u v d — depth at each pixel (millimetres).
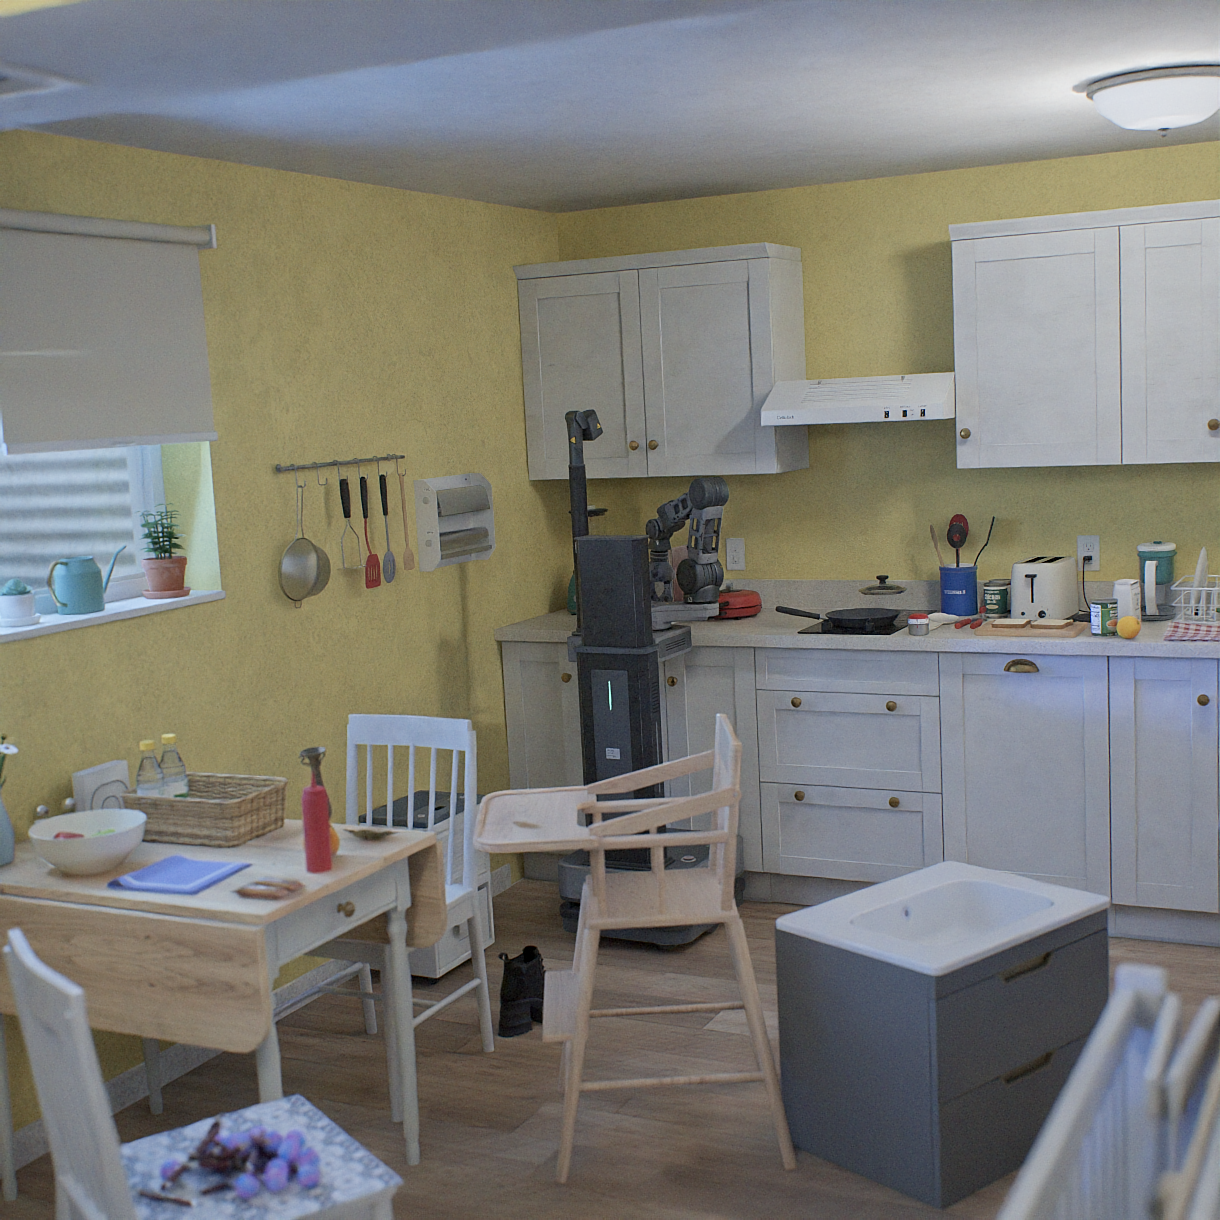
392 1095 3892
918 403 5032
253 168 4466
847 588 5671
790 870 5300
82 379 3874
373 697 5001
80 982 3297
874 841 5165
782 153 4752
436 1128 3855
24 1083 3782
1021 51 3434
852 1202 3406
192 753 4278
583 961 3552
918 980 3321
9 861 3534
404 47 2030
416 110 3757
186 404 4196
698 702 5372
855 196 5486
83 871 3400
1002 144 4800
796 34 3155
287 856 3480
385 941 3721
